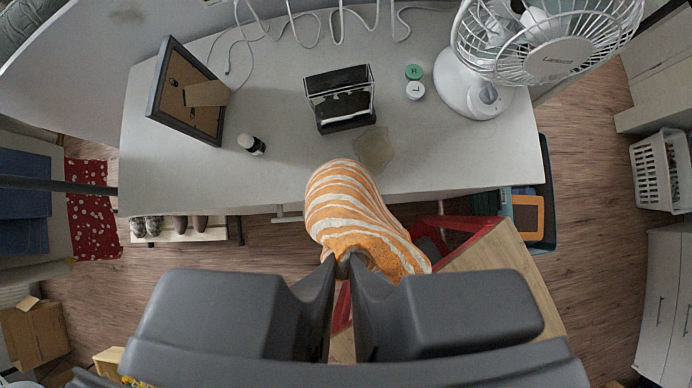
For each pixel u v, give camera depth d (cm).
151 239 108.5
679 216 89.8
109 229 78.9
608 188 99.5
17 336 91.8
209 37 45.0
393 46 40.7
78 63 40.8
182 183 44.2
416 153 39.8
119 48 42.0
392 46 40.8
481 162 38.6
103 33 35.6
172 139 44.8
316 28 42.4
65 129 69.9
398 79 40.5
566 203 102.9
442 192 53.7
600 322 97.0
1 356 89.2
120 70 49.9
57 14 26.1
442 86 37.8
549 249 89.7
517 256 37.8
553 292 102.1
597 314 97.6
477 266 38.5
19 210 32.1
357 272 10.0
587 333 97.9
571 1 13.4
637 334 91.8
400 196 57.8
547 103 105.3
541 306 36.8
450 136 39.3
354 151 40.9
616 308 95.8
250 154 42.8
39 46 29.7
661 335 73.3
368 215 19.3
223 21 43.9
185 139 44.5
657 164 77.7
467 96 36.4
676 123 70.7
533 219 89.0
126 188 46.0
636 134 96.9
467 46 37.1
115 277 129.3
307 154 41.7
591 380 95.1
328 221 16.9
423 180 39.6
